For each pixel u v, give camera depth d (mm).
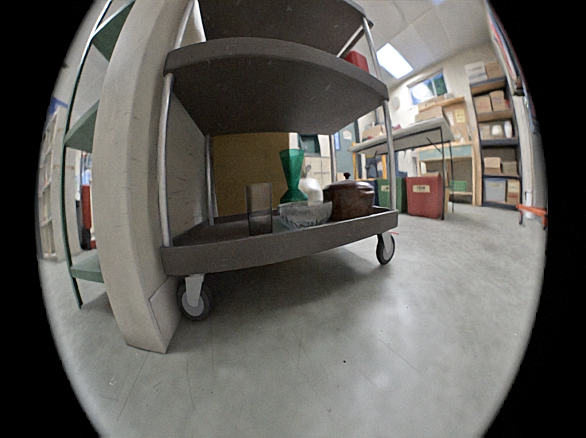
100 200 102
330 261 571
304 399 142
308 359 207
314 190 1006
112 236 120
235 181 706
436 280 282
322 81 339
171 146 310
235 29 395
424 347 144
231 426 96
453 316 152
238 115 477
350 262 536
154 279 205
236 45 217
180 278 313
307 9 347
